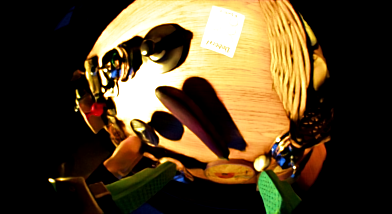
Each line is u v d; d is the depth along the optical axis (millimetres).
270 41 69
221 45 117
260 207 121
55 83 397
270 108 124
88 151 498
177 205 283
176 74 175
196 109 159
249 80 124
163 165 75
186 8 99
